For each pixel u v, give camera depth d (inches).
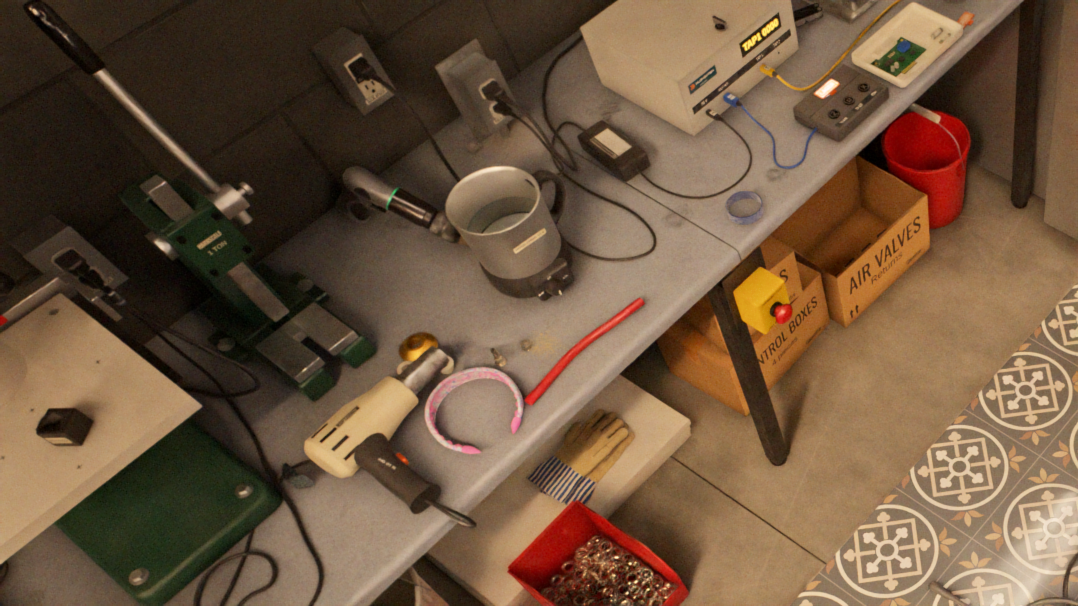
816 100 74.05
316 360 61.38
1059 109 97.29
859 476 97.09
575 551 91.55
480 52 69.70
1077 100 94.92
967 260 110.03
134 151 58.75
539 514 92.58
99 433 46.75
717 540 93.81
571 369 63.96
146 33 56.20
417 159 72.77
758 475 97.13
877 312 106.60
